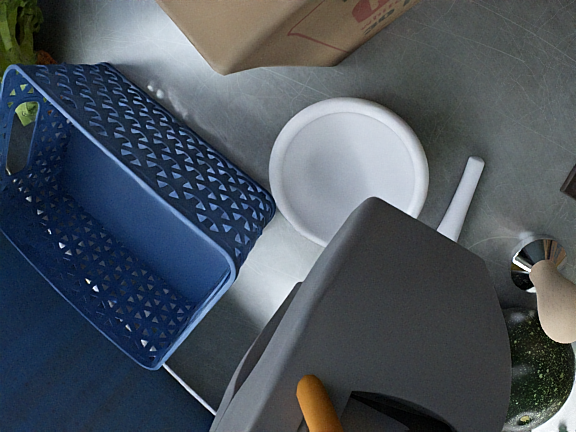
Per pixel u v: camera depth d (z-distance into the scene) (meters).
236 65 0.096
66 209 0.436
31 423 0.309
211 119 0.319
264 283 0.378
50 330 0.393
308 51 0.146
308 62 0.169
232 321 0.418
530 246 0.263
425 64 0.246
